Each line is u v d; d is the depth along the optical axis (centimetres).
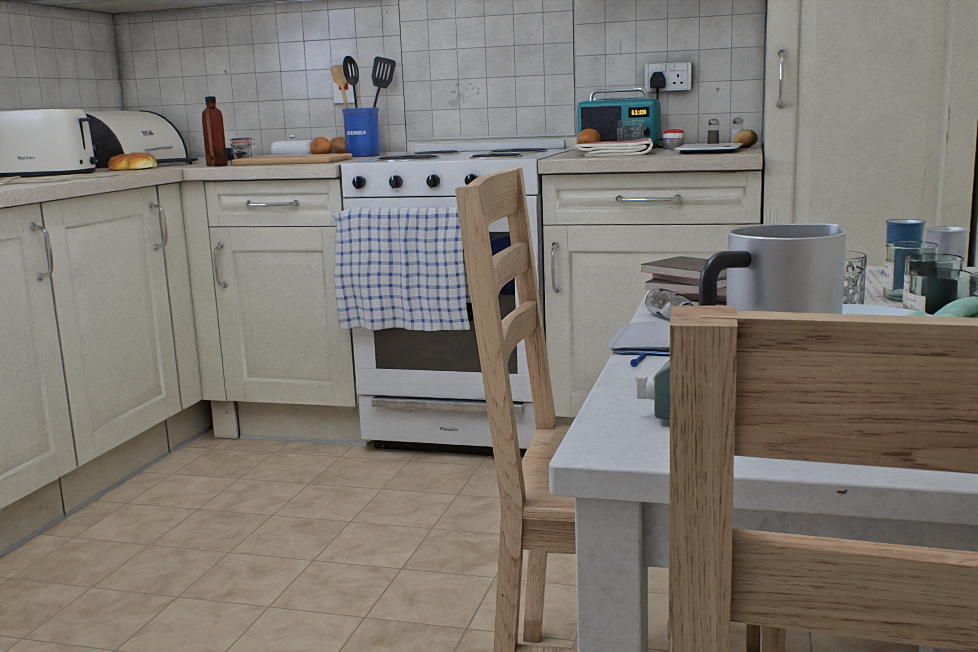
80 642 203.2
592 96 311.2
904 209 250.9
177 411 307.2
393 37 334.7
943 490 77.2
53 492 262.8
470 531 249.0
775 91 252.6
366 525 255.0
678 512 53.7
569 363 284.4
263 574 230.1
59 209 253.1
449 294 279.0
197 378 317.9
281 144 333.2
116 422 277.9
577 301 280.1
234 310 310.2
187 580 228.6
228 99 356.3
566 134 326.3
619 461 85.9
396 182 281.7
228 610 214.0
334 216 284.9
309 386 309.2
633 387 107.8
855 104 248.4
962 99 241.5
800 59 250.1
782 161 256.1
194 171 298.3
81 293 262.6
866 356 48.9
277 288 304.5
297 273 301.4
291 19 343.0
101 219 269.5
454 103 334.2
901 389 48.8
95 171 301.7
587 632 90.6
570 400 286.9
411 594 217.8
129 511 270.3
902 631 53.0
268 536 250.7
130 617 212.6
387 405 298.0
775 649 146.2
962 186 246.0
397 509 264.5
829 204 255.5
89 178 265.5
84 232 263.5
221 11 349.3
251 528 256.0
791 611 54.8
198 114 360.9
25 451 243.7
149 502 276.1
